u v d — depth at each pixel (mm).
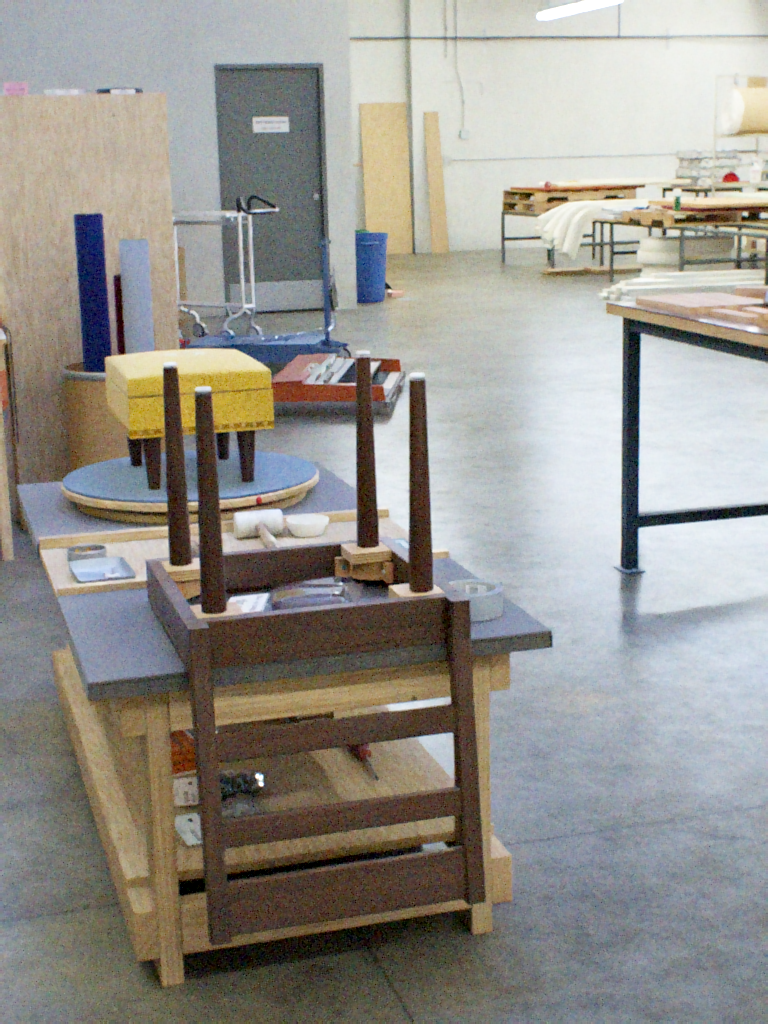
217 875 2511
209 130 13240
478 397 8833
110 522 3541
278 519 3391
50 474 5947
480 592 2815
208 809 2500
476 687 2719
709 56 21696
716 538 5579
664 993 2611
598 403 8527
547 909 2908
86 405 5554
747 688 4049
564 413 8239
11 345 5670
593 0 17509
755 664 4233
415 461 2587
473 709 2610
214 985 2672
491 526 5838
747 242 17254
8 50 12670
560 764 3585
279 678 2557
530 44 20957
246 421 3570
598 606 4798
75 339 5870
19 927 2890
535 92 21112
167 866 2628
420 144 20698
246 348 9958
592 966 2702
